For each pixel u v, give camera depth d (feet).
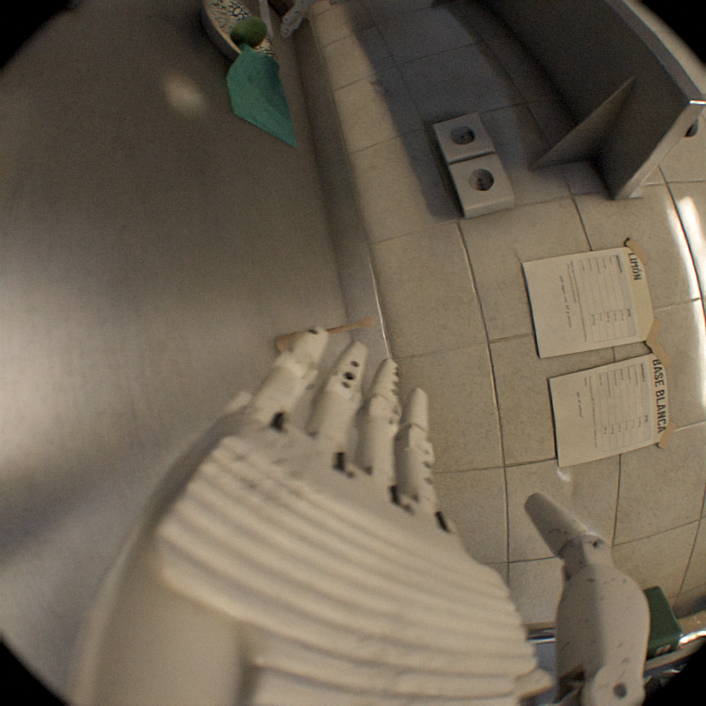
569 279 1.264
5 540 0.230
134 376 0.579
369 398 0.426
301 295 1.307
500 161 1.239
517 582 1.397
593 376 1.236
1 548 0.217
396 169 1.601
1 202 0.287
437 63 1.417
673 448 1.029
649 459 1.096
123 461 0.509
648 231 1.051
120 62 0.485
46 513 0.323
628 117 0.681
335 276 1.664
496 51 1.245
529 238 1.343
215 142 0.903
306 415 1.178
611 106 0.699
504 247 1.401
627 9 0.322
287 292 1.213
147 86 0.599
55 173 0.394
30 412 0.347
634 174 0.836
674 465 1.019
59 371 0.417
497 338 1.447
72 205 0.446
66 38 0.291
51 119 0.349
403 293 1.633
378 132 1.625
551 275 1.302
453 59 1.371
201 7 0.767
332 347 1.482
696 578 0.823
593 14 0.458
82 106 0.417
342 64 1.689
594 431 1.235
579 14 0.527
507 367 1.432
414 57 1.472
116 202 0.556
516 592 1.395
